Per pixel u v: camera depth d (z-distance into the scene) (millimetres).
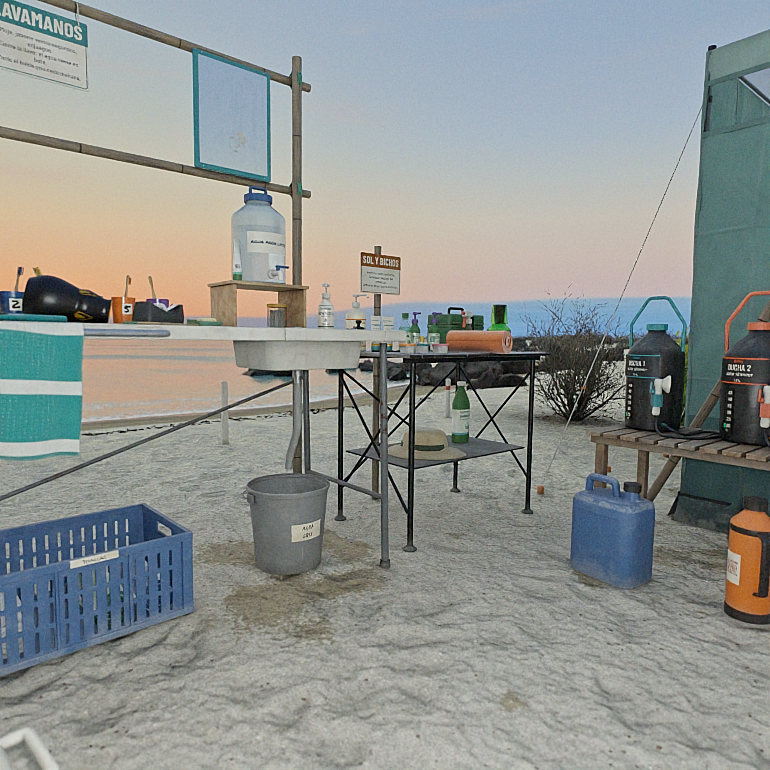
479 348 2217
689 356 2363
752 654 1391
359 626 1503
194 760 1022
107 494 2717
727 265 2229
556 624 1526
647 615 1582
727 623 1540
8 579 1242
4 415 1060
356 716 1146
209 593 1685
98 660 1330
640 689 1246
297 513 1783
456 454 2262
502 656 1369
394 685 1249
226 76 2007
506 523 2360
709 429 2308
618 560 1739
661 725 1130
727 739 1092
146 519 1760
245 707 1169
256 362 1677
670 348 2045
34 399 1086
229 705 1175
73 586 1340
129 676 1271
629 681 1274
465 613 1581
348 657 1357
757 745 1077
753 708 1186
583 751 1056
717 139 2245
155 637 1434
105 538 1709
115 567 1404
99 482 2936
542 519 2418
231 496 2709
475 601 1654
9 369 1060
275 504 1770
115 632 1409
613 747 1067
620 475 3226
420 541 2136
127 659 1337
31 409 1083
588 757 1041
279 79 2161
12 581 1247
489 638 1450
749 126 2159
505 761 1028
